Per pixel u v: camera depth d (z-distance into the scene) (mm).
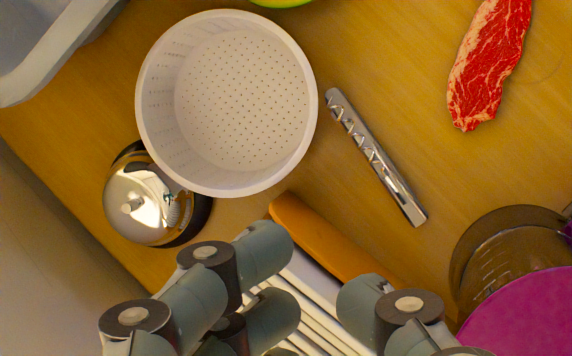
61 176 568
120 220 508
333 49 507
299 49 456
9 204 536
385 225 520
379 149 506
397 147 509
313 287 418
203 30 494
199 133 532
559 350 318
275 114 518
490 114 482
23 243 512
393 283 501
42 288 489
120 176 504
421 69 496
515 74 483
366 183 518
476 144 497
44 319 464
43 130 565
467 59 479
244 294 424
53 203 589
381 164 504
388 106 505
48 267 514
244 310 174
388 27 496
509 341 322
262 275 163
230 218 544
